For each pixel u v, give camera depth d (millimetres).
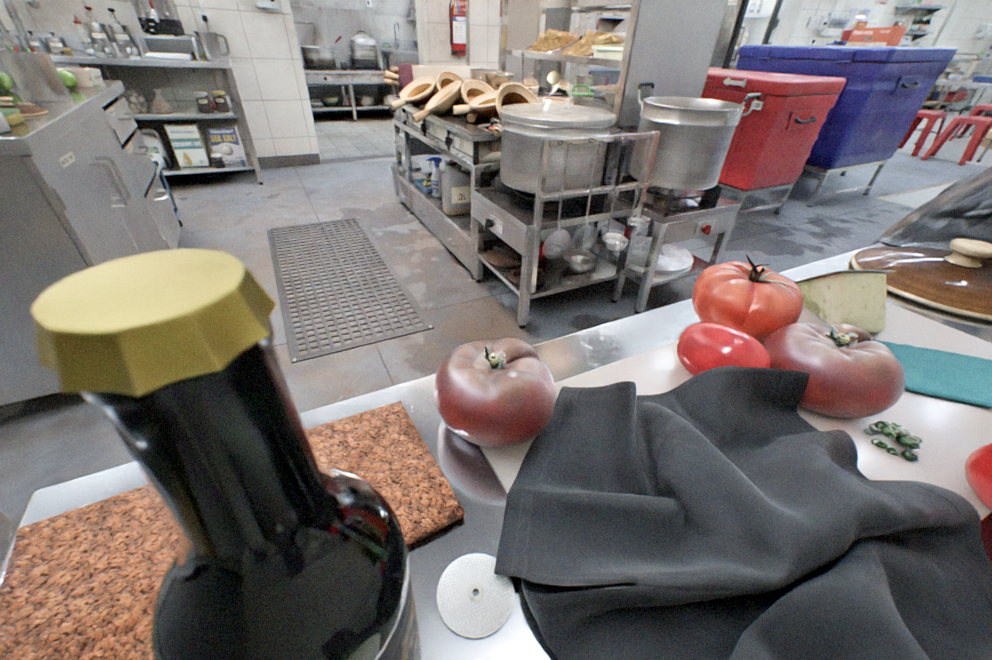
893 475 274
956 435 305
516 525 236
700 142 1726
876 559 204
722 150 1779
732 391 298
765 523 208
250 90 3590
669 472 245
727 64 4946
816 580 191
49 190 1114
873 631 173
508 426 251
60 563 207
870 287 401
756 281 377
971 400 330
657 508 231
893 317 434
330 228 2818
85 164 1366
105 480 256
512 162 1718
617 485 256
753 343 308
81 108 1433
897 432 290
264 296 67
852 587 185
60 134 1229
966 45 8048
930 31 7347
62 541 215
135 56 2981
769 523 207
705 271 397
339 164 4133
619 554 222
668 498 238
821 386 292
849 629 177
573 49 2296
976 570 226
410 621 118
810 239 2937
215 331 56
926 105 7706
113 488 251
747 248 2776
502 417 249
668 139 1759
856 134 3208
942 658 194
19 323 1231
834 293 407
